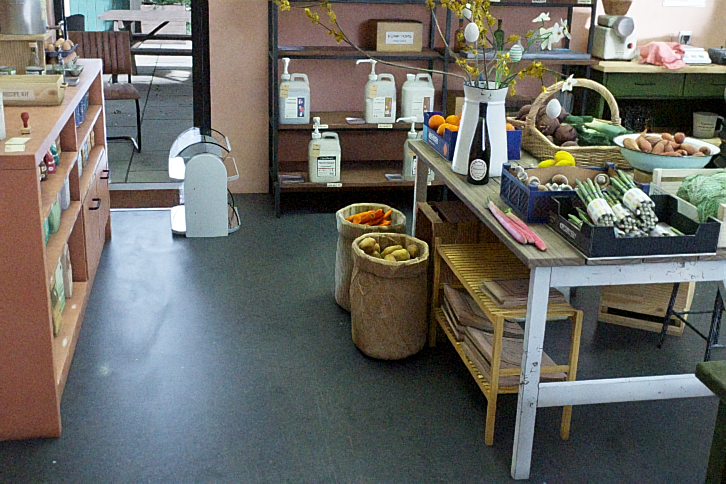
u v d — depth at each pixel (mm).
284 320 3899
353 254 3564
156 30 9430
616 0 5490
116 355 3530
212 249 4734
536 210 2829
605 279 2632
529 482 2792
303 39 5518
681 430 3118
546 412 3210
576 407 3251
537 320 2631
